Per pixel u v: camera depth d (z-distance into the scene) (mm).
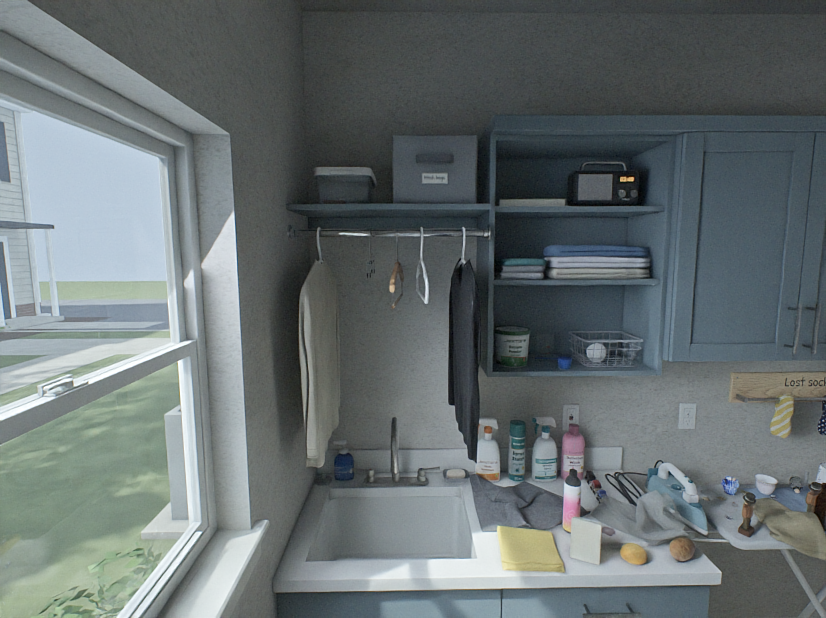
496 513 1552
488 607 1291
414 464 1848
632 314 1713
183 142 934
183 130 935
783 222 1452
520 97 1698
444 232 1453
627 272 1545
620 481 1761
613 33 1677
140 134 827
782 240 1459
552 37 1674
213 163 983
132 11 634
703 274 1467
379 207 1421
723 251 1460
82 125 683
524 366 1608
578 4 1609
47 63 583
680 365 1838
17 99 568
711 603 1972
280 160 1360
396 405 1834
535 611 1295
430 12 1655
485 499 1635
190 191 963
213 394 1046
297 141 1570
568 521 1441
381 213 1565
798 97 1719
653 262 1563
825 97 1721
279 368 1337
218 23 921
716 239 1454
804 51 1699
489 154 1466
